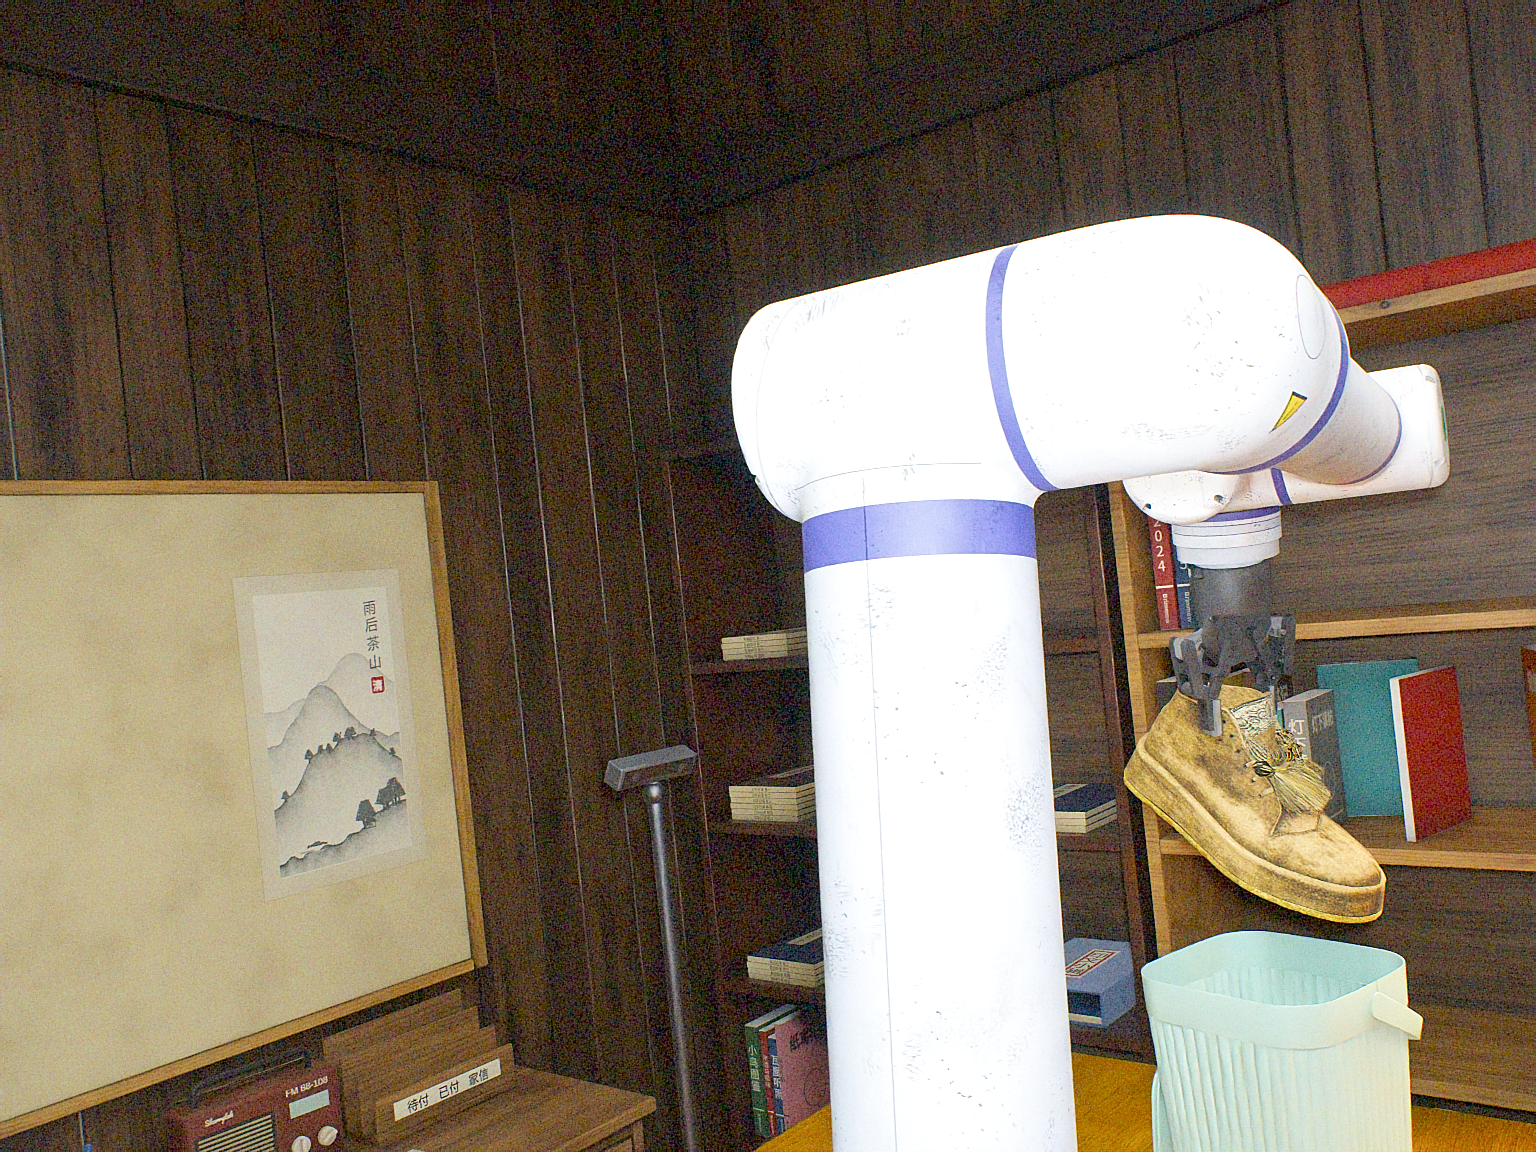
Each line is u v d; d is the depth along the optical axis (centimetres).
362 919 211.8
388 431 229.5
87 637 182.5
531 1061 241.7
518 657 247.6
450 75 247.2
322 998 205.2
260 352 212.1
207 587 196.5
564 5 272.1
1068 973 217.0
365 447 225.7
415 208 238.2
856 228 265.2
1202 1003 121.9
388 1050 204.0
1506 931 193.9
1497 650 192.4
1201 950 137.3
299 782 205.3
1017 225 242.3
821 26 267.8
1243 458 61.0
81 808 179.9
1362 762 196.1
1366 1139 118.4
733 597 266.2
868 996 59.7
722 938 254.8
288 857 202.7
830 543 62.6
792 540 275.2
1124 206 229.1
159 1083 189.7
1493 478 191.4
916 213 256.0
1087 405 56.7
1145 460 58.5
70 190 191.0
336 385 222.3
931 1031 58.1
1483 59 192.8
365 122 227.8
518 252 256.6
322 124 221.1
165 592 191.5
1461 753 185.9
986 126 245.1
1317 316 57.0
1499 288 162.7
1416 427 101.4
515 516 250.0
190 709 192.9
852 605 61.4
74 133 192.1
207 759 194.2
